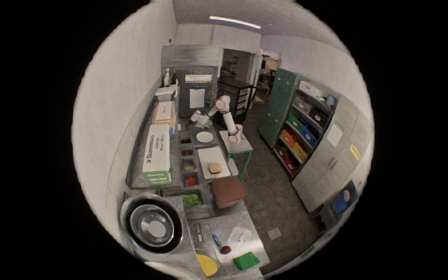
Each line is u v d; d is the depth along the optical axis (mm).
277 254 1002
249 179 2237
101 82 231
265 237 1321
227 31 2807
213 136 1673
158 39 929
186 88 1706
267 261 488
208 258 487
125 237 192
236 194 815
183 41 2708
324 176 1360
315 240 986
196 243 616
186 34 2587
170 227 327
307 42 1609
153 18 506
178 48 1308
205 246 628
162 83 1544
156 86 1235
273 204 1821
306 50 1747
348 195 901
